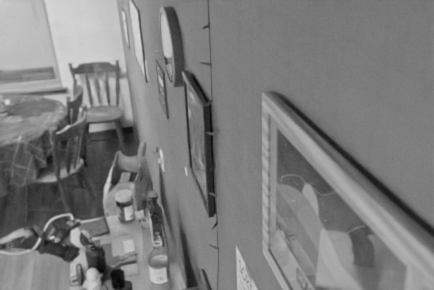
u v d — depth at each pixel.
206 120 1.323
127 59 4.741
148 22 2.519
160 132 2.779
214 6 1.148
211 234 1.642
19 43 4.926
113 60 5.167
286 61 0.760
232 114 1.131
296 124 0.682
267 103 0.783
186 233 2.297
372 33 0.519
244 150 1.075
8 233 3.958
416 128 0.470
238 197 1.194
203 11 1.266
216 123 1.312
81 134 4.025
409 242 0.456
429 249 0.437
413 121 0.473
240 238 1.238
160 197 3.435
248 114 1.004
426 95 0.450
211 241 1.662
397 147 0.504
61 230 1.985
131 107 5.395
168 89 2.163
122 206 2.513
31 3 4.799
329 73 0.625
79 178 4.499
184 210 2.246
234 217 1.269
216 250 1.594
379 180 0.547
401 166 0.503
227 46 1.087
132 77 4.438
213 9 1.161
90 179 4.663
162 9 1.705
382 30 0.501
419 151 0.471
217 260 1.603
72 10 4.867
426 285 0.443
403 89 0.481
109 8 4.940
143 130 4.105
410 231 0.460
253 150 1.007
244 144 1.068
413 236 0.453
